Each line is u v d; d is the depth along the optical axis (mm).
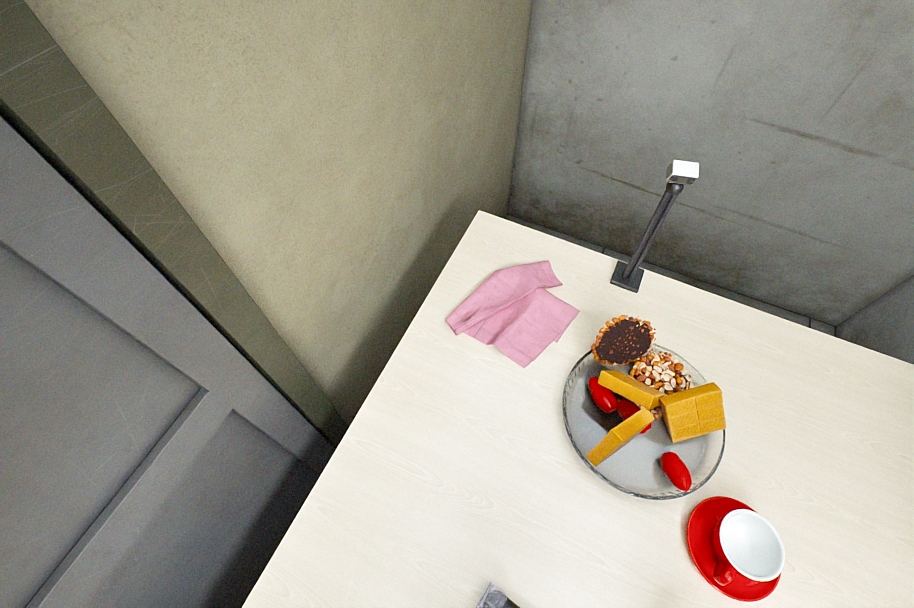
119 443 495
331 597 671
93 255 383
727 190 1630
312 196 708
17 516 419
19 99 297
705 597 683
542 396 842
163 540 621
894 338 1570
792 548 721
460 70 1068
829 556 717
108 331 436
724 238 1800
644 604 677
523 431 807
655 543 719
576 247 1028
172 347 497
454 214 1420
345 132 729
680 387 817
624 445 777
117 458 500
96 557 504
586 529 727
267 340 644
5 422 380
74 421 437
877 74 1195
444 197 1278
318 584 679
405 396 836
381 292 1099
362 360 1137
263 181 597
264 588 675
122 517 518
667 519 738
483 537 718
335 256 838
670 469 739
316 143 671
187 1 424
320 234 766
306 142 649
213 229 547
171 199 423
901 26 1105
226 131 514
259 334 622
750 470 782
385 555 701
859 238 1572
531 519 733
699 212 1752
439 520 729
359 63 699
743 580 690
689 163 719
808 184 1494
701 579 695
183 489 622
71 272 371
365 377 1198
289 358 716
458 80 1078
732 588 682
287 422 798
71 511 470
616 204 1889
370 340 1141
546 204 2053
